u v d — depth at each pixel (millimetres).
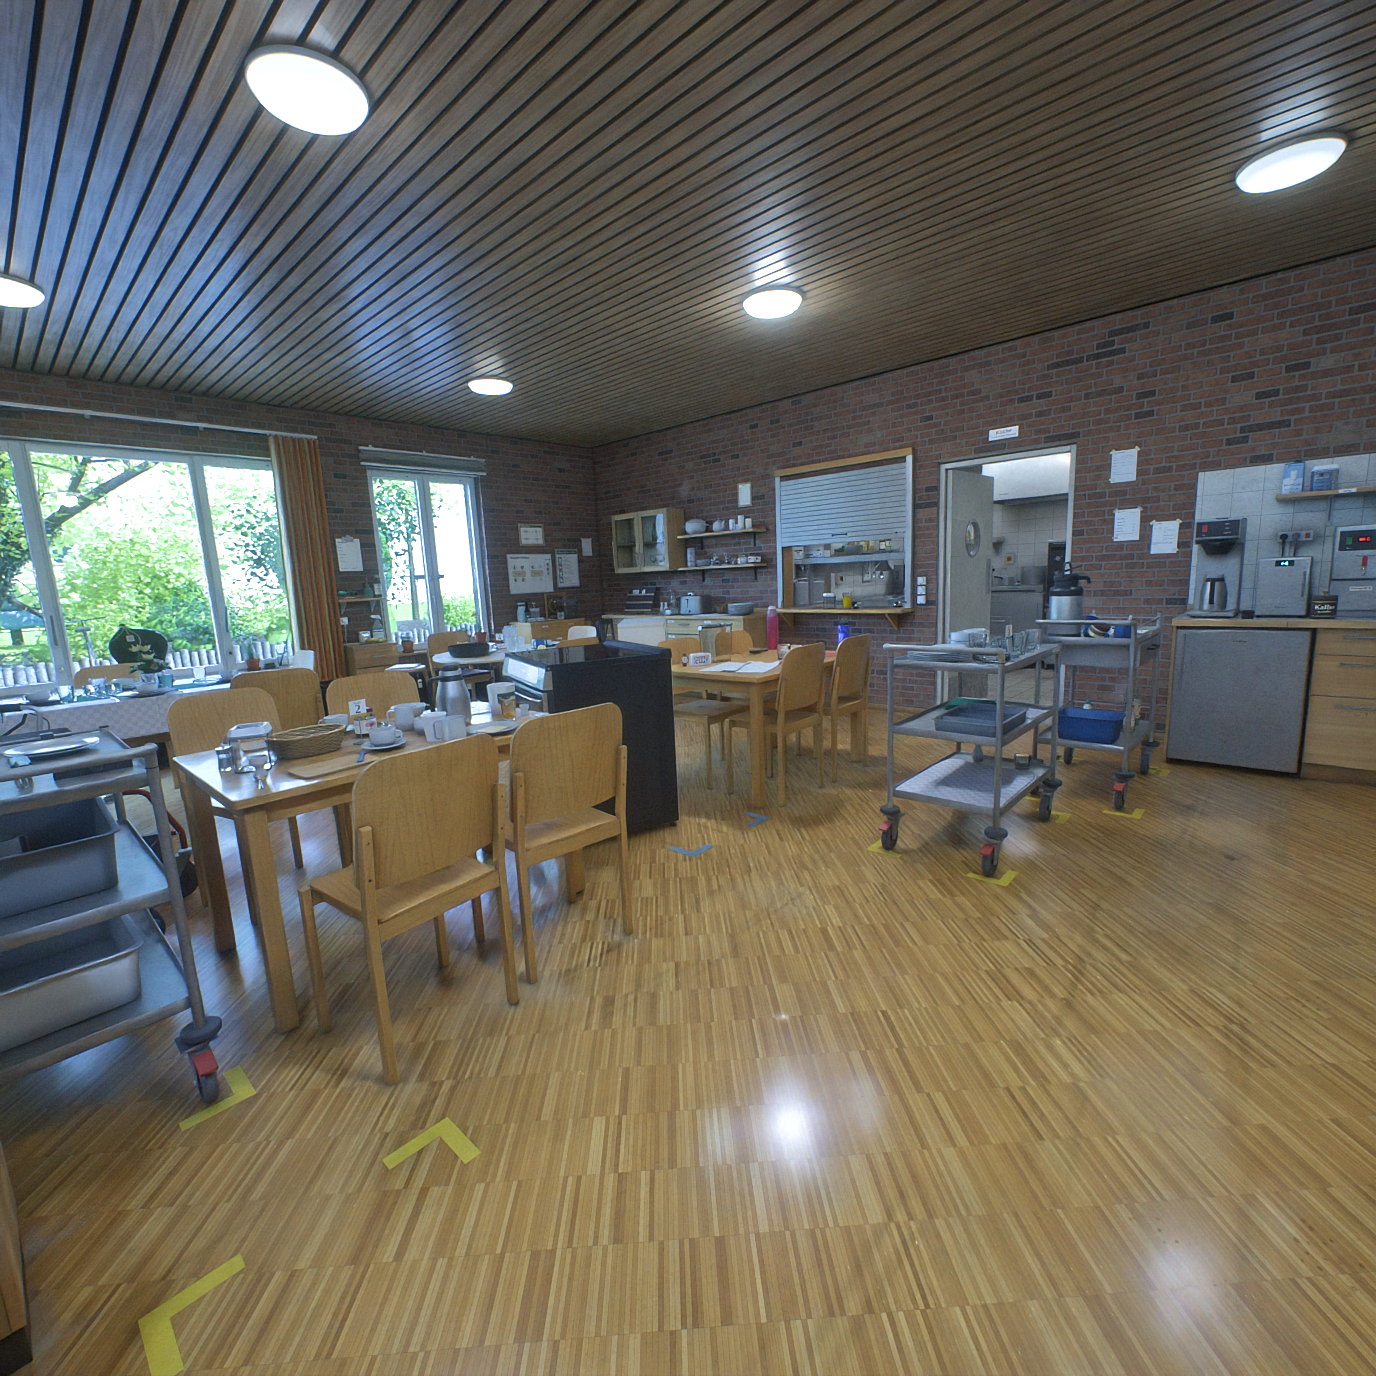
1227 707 3894
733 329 4447
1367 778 3602
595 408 6331
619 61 2100
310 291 3600
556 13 1912
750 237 3238
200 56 2005
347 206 2822
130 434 5035
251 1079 1799
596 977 2189
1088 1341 1109
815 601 7090
